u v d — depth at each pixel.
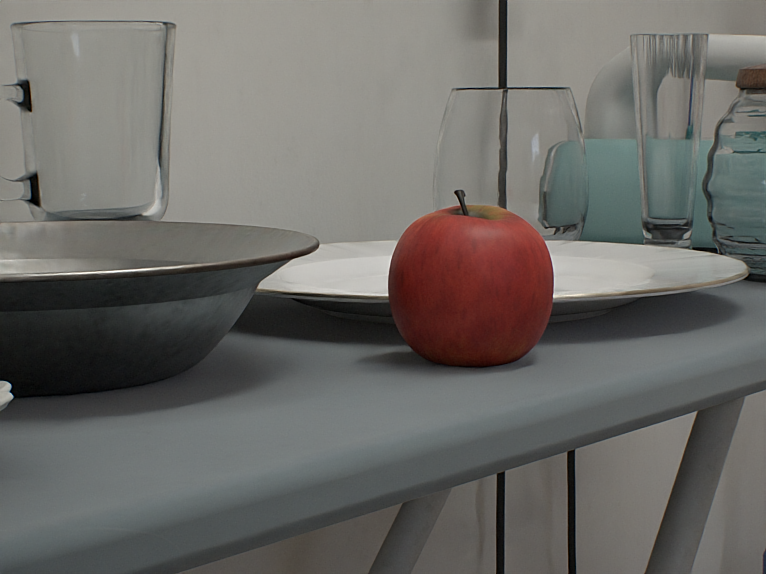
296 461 0.552
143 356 0.656
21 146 0.952
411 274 0.706
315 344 0.784
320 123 1.141
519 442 0.637
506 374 0.702
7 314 0.623
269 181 1.107
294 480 0.544
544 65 1.337
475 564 1.307
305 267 0.945
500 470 0.632
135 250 0.795
